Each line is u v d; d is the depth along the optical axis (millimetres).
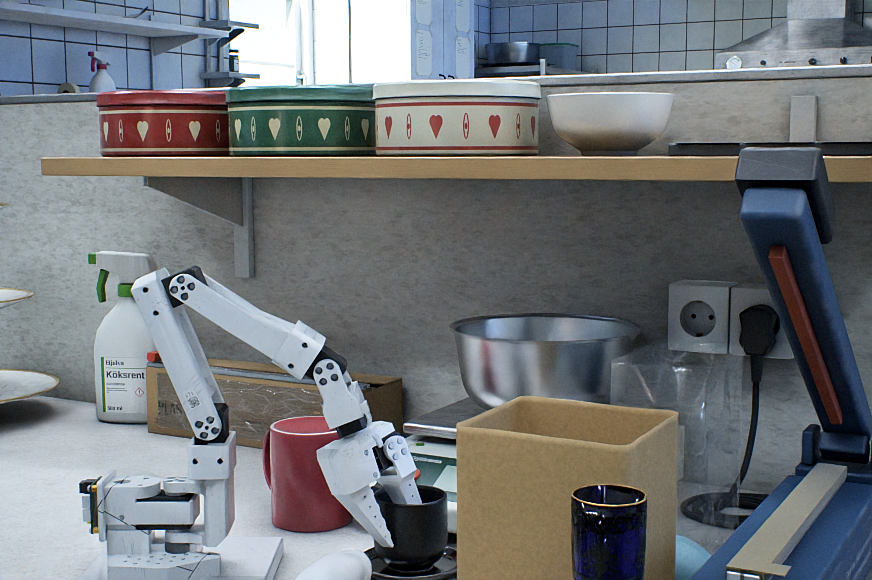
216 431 976
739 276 1269
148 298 958
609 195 1329
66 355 1768
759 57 5711
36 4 3723
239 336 965
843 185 1207
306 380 1431
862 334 1214
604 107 1144
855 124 1195
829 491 975
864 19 6010
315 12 5782
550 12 6821
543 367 1153
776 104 1231
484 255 1413
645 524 762
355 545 1112
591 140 1168
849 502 987
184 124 1399
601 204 1335
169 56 4619
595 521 750
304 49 5780
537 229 1376
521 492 836
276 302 1570
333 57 5760
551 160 1122
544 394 1161
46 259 1767
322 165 1247
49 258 1764
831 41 5608
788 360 1253
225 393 1491
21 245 1789
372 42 5663
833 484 989
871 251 1201
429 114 1206
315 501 1145
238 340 1607
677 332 1260
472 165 1162
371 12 5648
